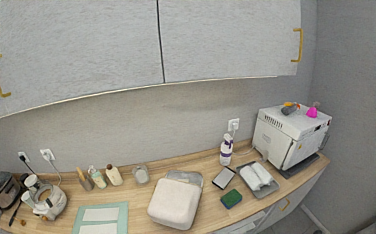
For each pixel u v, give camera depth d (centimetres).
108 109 58.9
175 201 47.0
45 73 21.1
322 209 77.7
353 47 48.8
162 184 55.9
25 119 45.7
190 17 25.6
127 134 66.7
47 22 17.0
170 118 69.7
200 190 54.5
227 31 28.8
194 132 77.5
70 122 55.3
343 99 65.1
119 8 21.1
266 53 34.0
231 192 56.8
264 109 77.8
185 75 30.8
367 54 40.2
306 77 87.1
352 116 59.1
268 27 30.8
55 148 57.4
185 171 74.3
